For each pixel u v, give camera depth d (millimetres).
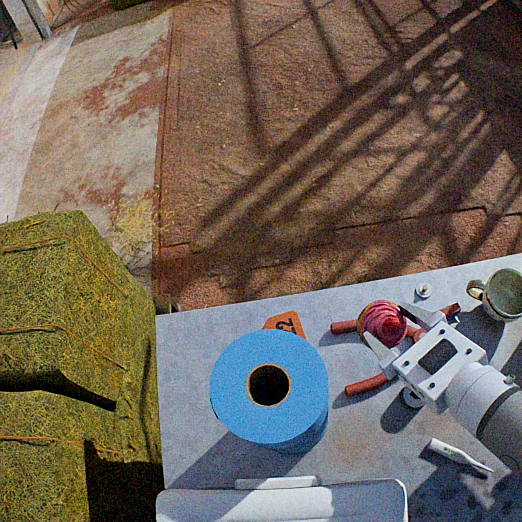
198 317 767
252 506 421
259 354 431
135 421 1140
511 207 1746
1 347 834
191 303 1768
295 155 2041
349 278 1720
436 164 1910
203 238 1897
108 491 882
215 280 1802
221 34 2663
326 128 2098
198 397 699
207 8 2913
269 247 1827
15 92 2843
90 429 893
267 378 474
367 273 1708
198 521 421
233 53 2525
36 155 2383
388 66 2281
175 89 2441
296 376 416
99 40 2952
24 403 769
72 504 710
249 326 746
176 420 684
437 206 1805
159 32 2827
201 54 2575
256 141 2119
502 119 1998
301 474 617
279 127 2143
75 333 909
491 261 731
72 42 3046
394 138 2012
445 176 1873
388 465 602
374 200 1863
